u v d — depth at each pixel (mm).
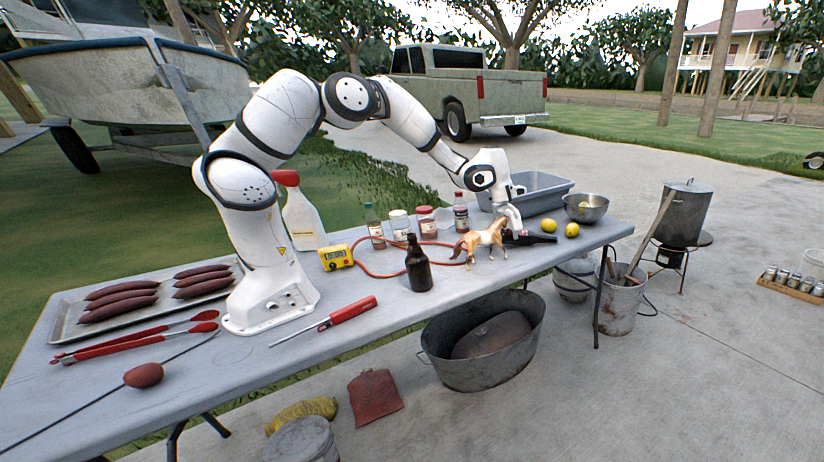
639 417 1531
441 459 1337
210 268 1038
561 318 2145
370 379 1573
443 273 1108
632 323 2003
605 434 1453
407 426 1457
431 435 1424
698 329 2091
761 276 2605
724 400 1628
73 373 707
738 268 2801
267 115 728
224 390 692
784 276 2452
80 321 821
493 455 1357
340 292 995
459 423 1477
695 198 2114
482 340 1633
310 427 1225
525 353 1666
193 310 901
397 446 1378
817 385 1728
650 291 2453
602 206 1412
